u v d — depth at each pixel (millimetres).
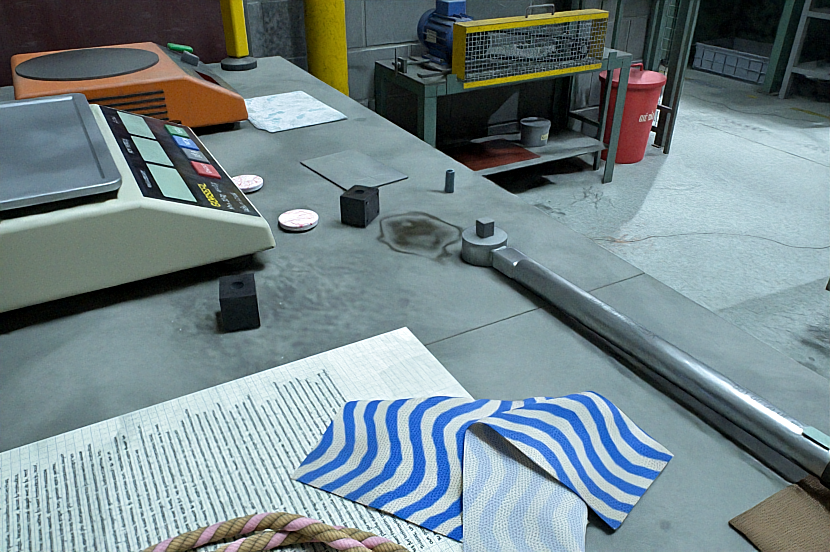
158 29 1276
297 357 488
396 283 579
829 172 3097
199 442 411
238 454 402
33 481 384
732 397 412
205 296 561
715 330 517
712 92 4289
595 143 2961
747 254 2414
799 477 389
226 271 597
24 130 625
